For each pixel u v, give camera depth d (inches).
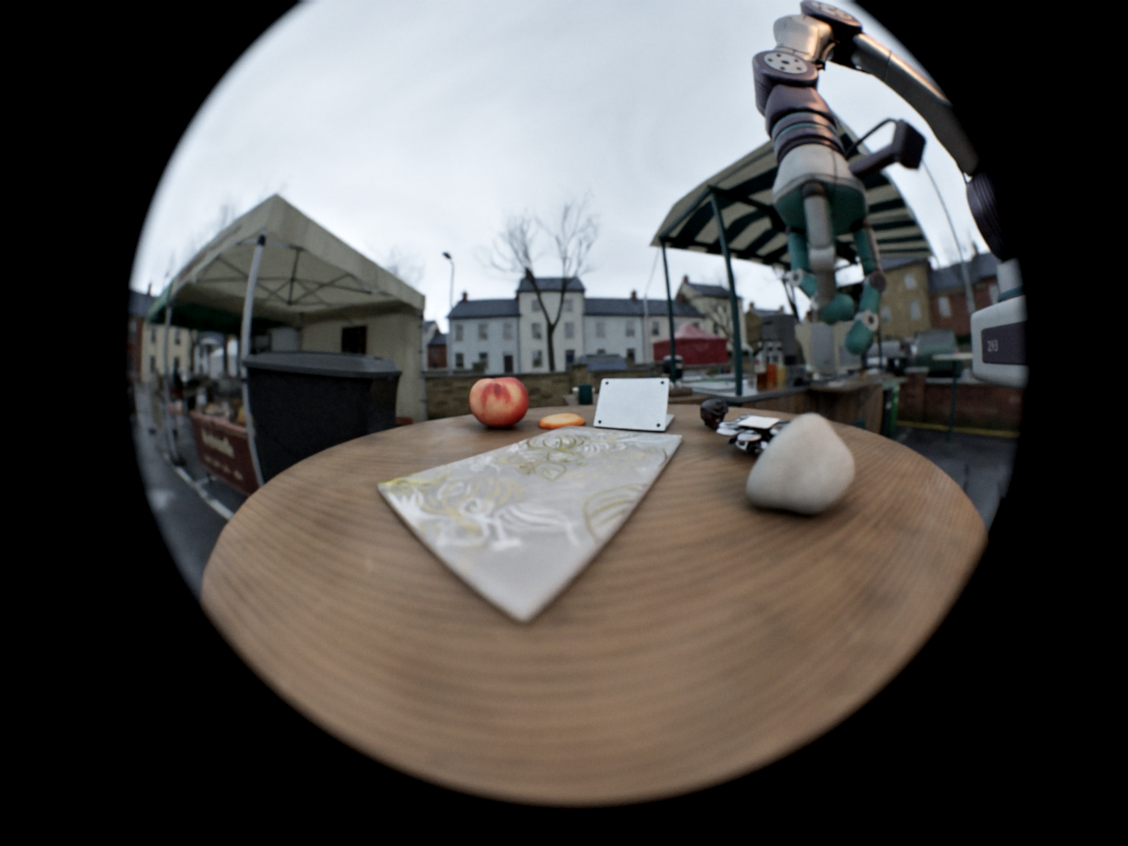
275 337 121.93
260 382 19.04
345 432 25.53
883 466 4.07
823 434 4.03
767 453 4.80
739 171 39.89
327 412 24.34
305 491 4.55
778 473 4.32
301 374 22.57
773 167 34.20
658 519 5.23
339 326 134.34
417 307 133.14
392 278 102.66
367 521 4.30
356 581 2.39
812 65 2.30
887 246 44.03
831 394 52.51
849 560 1.99
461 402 191.35
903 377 87.29
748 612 2.06
